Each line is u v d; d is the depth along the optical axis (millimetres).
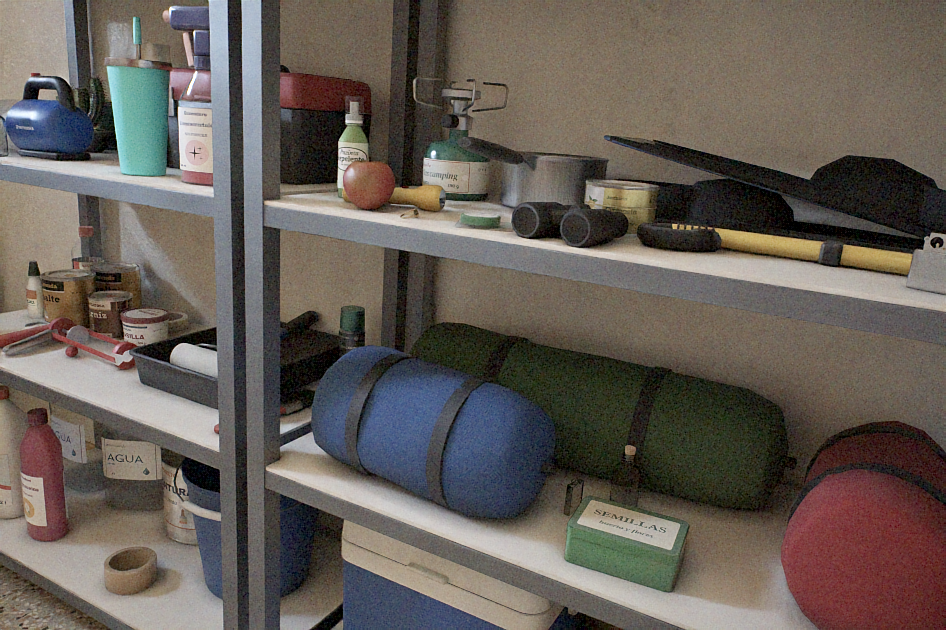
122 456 1713
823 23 1045
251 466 1118
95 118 1585
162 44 1548
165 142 1216
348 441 1045
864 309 669
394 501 1035
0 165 1293
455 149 1155
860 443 927
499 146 988
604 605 863
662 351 1253
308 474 1093
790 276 723
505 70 1295
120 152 1193
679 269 746
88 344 1586
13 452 1649
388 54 1405
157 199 1109
